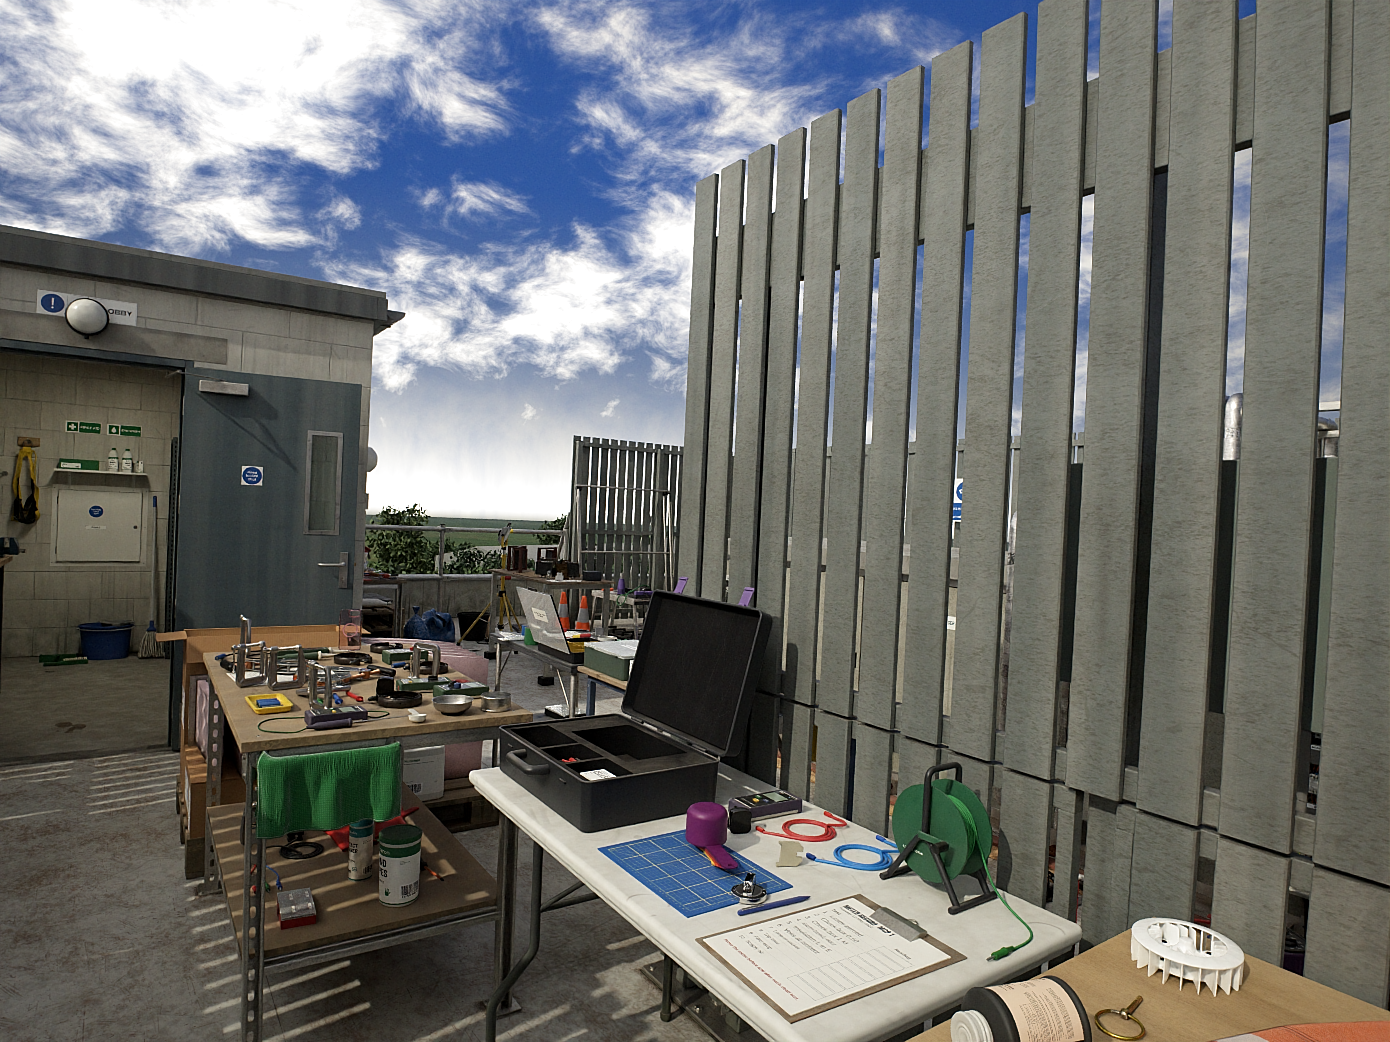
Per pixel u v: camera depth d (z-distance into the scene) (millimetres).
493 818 3498
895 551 1686
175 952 2390
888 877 1456
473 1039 2080
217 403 4285
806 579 1904
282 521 4442
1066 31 1401
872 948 1204
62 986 2183
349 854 2283
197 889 2786
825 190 1891
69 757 4042
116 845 3089
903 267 1691
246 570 4371
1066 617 1489
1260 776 1125
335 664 2712
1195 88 1222
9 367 6227
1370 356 1036
